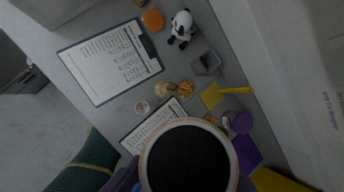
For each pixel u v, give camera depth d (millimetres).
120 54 439
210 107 560
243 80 492
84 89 418
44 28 378
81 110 425
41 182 1190
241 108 617
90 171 630
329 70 289
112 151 870
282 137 483
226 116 581
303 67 325
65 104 1184
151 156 114
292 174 620
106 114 448
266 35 327
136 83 463
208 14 433
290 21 290
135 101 472
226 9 350
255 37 334
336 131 353
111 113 453
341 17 231
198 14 468
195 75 531
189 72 522
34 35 373
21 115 1101
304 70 327
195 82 534
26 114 1110
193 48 517
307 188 511
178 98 520
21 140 1117
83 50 407
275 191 557
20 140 1115
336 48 259
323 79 307
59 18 361
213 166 114
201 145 117
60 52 392
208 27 468
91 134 937
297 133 416
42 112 1141
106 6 417
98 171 653
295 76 353
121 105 460
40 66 384
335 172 440
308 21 267
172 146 116
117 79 444
